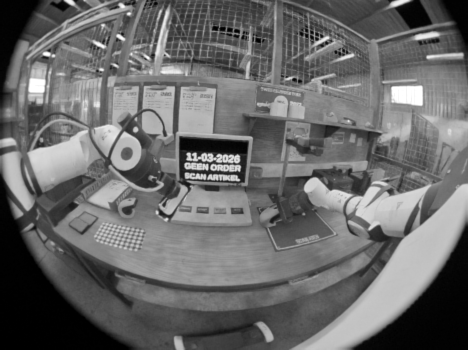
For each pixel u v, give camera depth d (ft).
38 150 0.277
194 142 2.325
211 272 1.194
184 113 2.848
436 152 7.327
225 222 2.037
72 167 0.459
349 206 1.039
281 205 1.961
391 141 14.574
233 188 2.816
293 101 3.208
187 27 22.762
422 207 0.287
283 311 1.901
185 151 2.326
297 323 1.413
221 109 3.013
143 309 1.335
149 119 2.750
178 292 1.939
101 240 1.078
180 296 1.841
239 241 1.748
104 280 1.060
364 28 10.989
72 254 0.908
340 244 1.536
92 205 1.612
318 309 1.712
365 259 2.541
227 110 3.034
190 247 1.522
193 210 2.132
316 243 1.652
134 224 1.638
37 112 6.149
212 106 2.910
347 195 1.177
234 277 1.158
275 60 3.063
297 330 1.178
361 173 3.327
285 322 1.520
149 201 2.301
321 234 1.817
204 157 2.387
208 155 2.391
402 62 11.640
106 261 0.830
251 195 3.046
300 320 1.492
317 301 2.006
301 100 3.233
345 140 3.626
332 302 1.801
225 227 2.014
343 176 2.858
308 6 11.408
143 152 0.942
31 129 5.964
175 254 1.351
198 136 2.325
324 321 1.230
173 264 1.194
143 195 2.431
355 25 11.387
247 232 1.942
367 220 0.712
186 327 1.231
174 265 1.183
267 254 1.525
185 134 2.291
